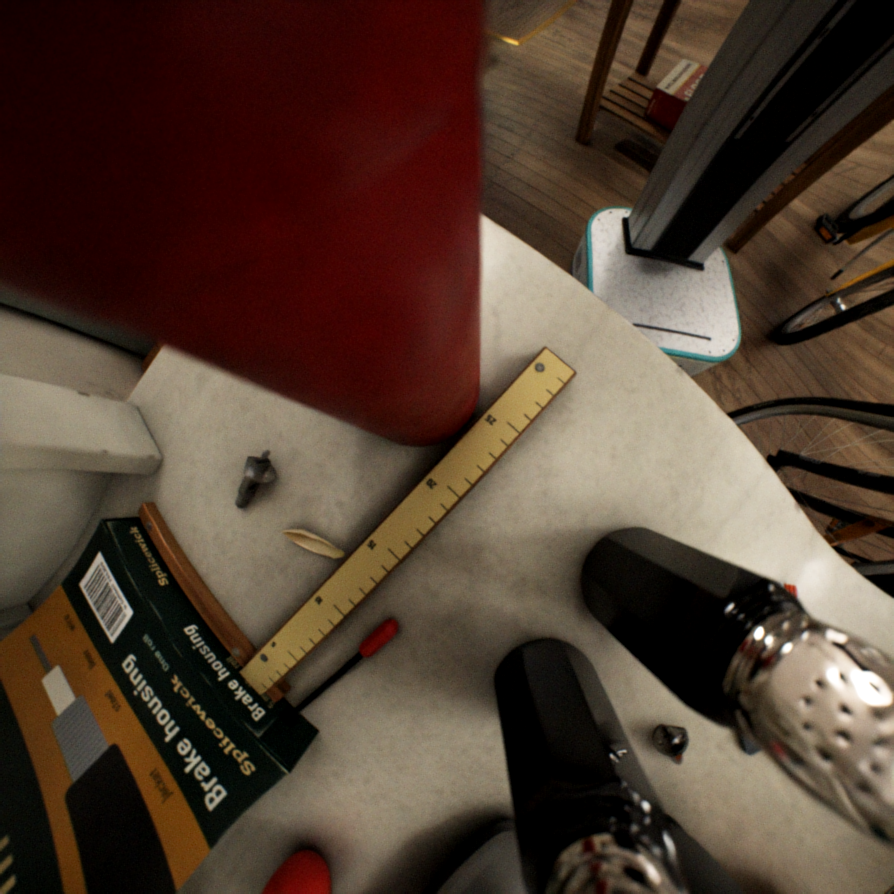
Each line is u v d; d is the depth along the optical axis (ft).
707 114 1.214
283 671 0.540
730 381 3.145
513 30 4.366
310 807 0.528
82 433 0.472
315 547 0.610
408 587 0.594
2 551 0.543
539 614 0.566
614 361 0.619
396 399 0.270
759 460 0.562
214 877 0.524
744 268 3.305
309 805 0.529
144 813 0.424
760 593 0.225
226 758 0.426
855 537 1.205
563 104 3.929
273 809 0.533
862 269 3.140
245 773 0.420
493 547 0.591
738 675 0.186
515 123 3.908
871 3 0.940
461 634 0.573
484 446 0.569
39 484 0.514
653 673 0.298
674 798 0.467
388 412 0.300
